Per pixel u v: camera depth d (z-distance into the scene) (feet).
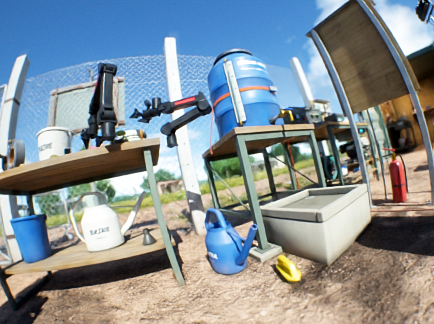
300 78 8.440
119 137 3.203
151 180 2.370
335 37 3.360
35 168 1.442
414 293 0.876
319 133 5.675
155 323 1.418
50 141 2.074
